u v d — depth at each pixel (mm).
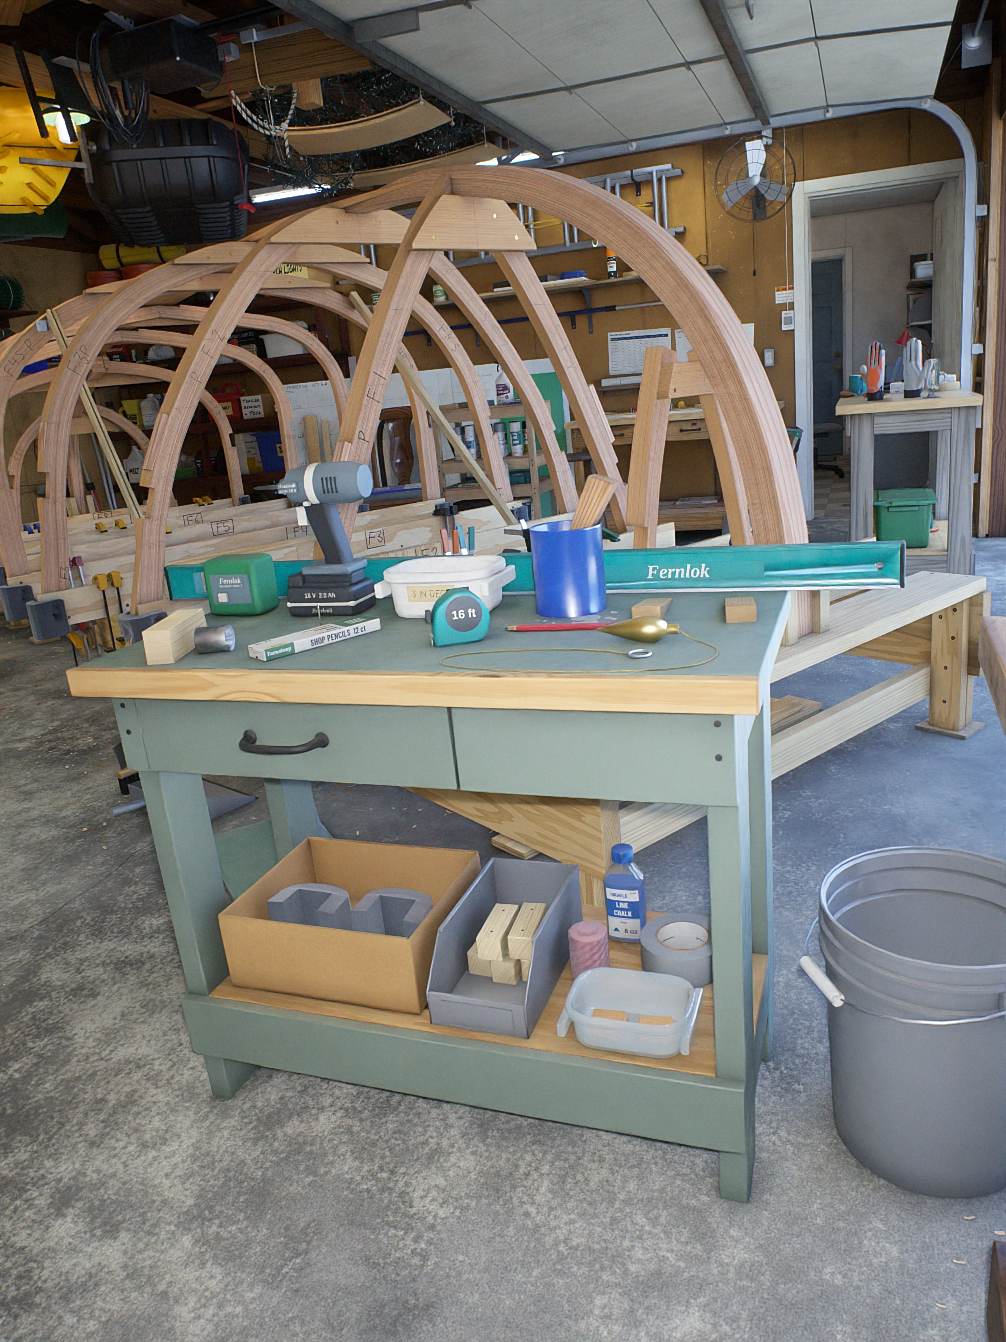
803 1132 1357
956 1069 1151
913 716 2852
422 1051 1336
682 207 6108
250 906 1532
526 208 6436
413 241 2581
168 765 1334
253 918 1440
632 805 2016
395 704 1129
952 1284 1107
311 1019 1398
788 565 1328
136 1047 1688
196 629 1302
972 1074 1150
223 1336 1134
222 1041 1472
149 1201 1346
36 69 4015
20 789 2978
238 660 1255
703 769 1064
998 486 5220
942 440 4534
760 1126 1377
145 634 1269
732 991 1159
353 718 1203
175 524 5464
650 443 2196
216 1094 1545
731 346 2105
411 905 1487
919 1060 1165
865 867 1373
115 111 3518
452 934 1424
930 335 9537
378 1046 1362
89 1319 1170
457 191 2654
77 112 3745
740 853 1102
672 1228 1224
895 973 1145
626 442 5981
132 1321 1163
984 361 5079
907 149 5594
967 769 2461
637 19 3478
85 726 3545
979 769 2454
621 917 1498
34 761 3221
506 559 1469
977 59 4717
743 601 1246
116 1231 1300
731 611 1196
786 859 2111
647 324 6400
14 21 3659
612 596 1406
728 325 2129
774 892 1985
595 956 1395
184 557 4169
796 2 3443
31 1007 1835
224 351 5429
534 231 6443
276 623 1449
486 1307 1141
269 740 1259
